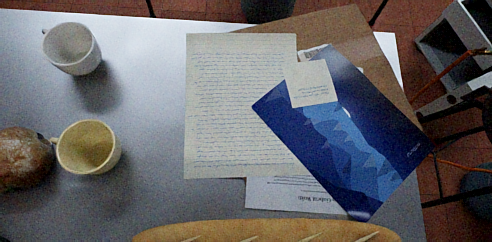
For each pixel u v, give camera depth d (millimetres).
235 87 526
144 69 531
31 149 429
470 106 863
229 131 502
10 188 430
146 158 483
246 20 1644
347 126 519
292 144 501
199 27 565
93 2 1609
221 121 506
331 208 479
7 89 501
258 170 485
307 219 435
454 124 1541
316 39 571
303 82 536
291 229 418
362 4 1736
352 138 513
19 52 523
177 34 557
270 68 542
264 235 411
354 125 521
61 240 437
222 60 542
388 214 483
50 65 520
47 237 437
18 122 486
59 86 510
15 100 497
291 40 560
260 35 554
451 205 1409
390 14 1728
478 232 1380
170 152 489
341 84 542
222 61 541
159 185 471
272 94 524
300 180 485
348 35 579
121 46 541
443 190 1429
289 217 471
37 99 500
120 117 501
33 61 520
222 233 409
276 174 485
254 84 529
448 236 1364
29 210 447
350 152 505
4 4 1566
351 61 561
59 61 496
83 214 450
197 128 503
